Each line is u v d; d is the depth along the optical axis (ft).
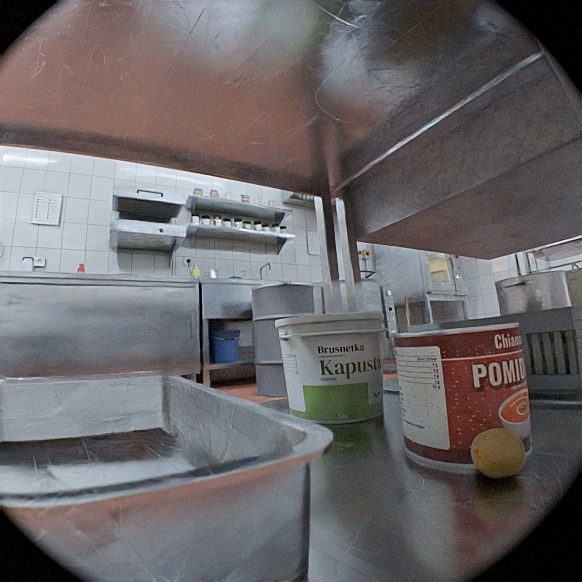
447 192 2.426
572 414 1.302
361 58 1.703
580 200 2.479
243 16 1.408
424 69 1.779
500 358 1.024
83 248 8.710
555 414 1.371
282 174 2.983
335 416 1.758
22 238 7.964
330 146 2.580
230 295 8.210
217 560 0.404
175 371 7.183
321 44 1.601
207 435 1.112
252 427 0.780
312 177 3.075
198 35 1.493
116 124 2.100
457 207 2.613
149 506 0.377
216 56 1.638
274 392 6.445
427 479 0.955
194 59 1.643
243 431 0.828
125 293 7.017
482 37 1.503
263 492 0.454
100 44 1.454
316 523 0.771
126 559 0.349
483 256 4.525
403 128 2.371
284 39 1.560
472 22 1.410
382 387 1.927
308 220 12.891
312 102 2.060
